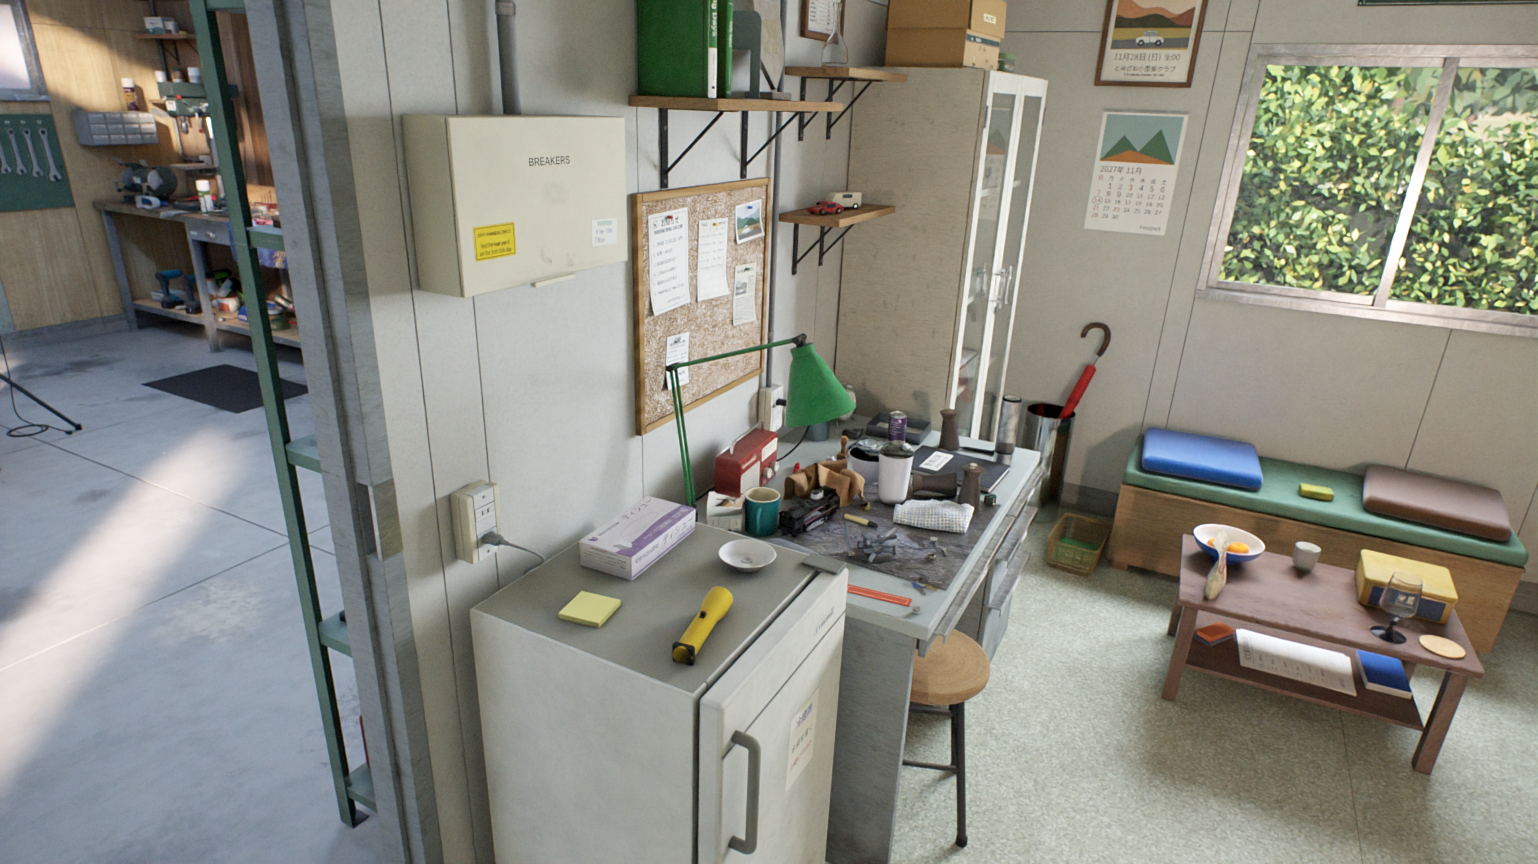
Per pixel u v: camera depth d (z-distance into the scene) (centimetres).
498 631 144.2
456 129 118.8
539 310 155.0
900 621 169.4
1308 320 320.9
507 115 133.9
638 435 189.8
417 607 143.4
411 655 143.2
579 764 144.8
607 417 179.8
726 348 216.4
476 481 149.6
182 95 527.2
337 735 202.0
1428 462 316.7
